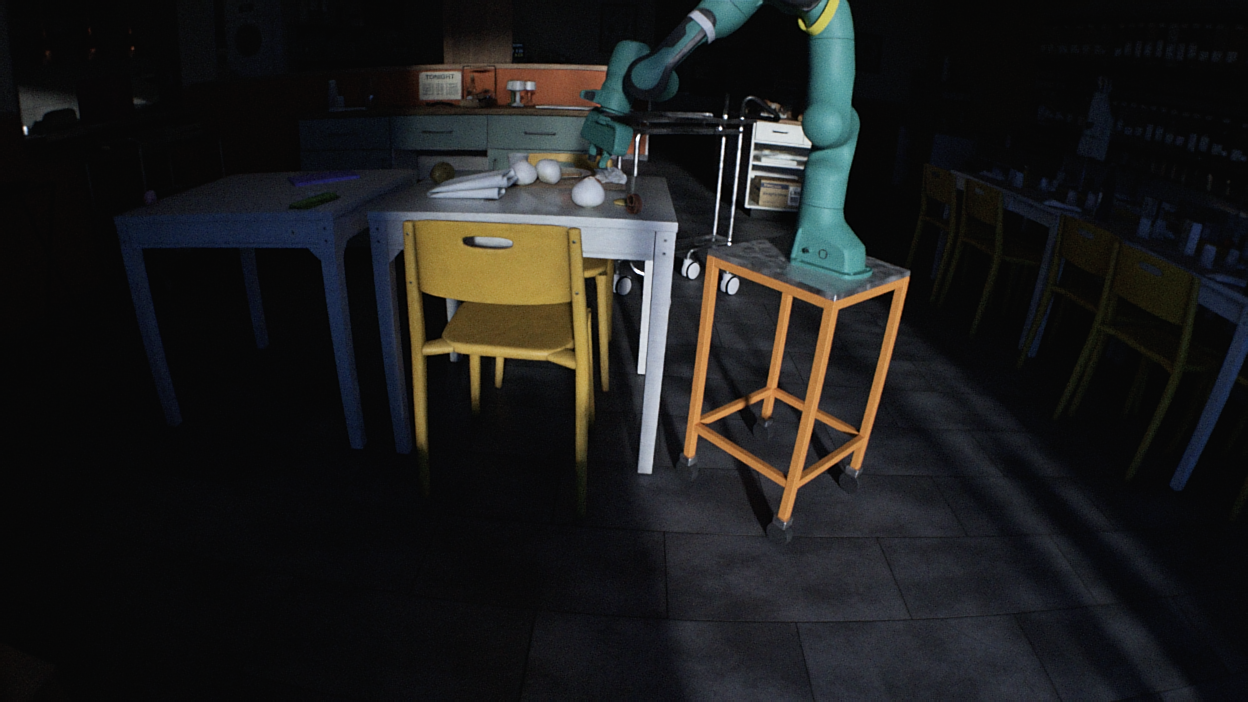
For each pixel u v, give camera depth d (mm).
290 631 1202
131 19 6261
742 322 2929
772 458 1906
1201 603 1219
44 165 2432
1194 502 1629
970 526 1593
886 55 7160
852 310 3170
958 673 1142
